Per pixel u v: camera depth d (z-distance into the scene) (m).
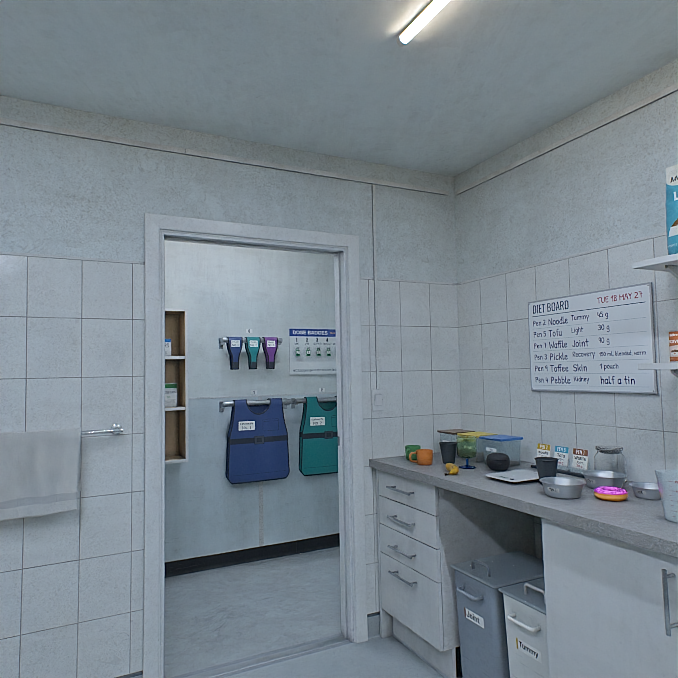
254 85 2.210
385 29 1.871
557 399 2.578
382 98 2.333
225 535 3.973
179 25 1.832
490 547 2.567
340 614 3.141
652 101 2.171
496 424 2.940
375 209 3.010
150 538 2.403
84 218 2.375
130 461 2.398
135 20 1.805
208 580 3.703
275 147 2.785
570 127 2.530
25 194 2.284
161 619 2.421
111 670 2.322
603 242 2.368
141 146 2.483
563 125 2.565
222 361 4.036
